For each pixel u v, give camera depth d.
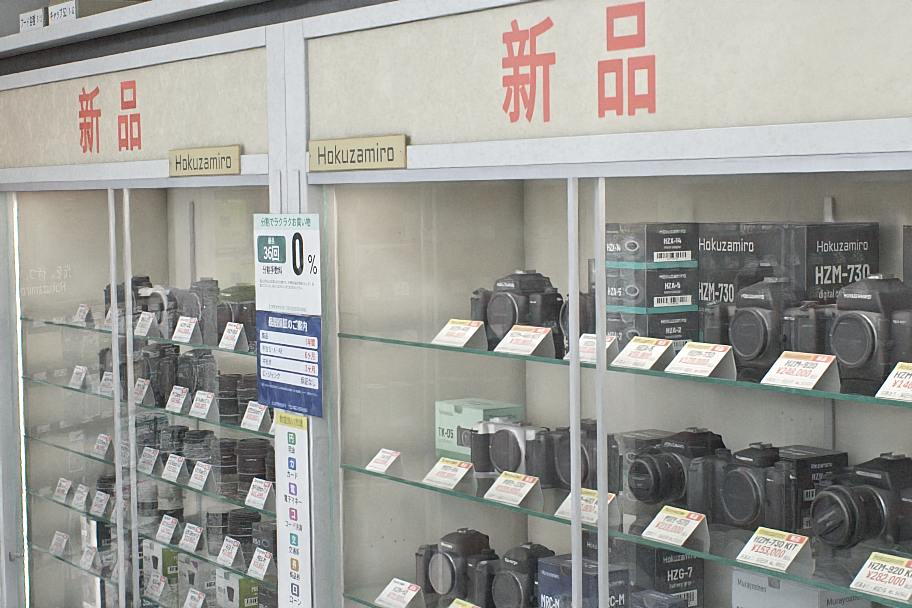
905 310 1.858
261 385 2.720
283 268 2.640
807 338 1.926
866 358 1.856
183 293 3.363
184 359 3.373
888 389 1.731
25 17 3.670
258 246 2.706
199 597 3.144
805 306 1.928
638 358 2.062
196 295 3.308
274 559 3.026
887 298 1.860
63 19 3.491
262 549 2.933
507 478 2.331
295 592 2.658
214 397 3.067
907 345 1.842
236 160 2.756
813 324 1.922
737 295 2.034
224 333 2.998
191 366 3.332
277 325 2.665
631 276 2.168
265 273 2.690
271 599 3.042
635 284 2.162
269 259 2.677
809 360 1.852
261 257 2.699
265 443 3.144
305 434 2.606
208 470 3.083
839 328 1.887
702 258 2.267
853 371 1.887
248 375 3.128
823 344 1.929
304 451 2.612
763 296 1.996
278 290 2.657
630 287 2.171
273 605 3.037
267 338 2.695
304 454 2.612
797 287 2.019
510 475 2.332
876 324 1.857
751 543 1.924
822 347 1.928
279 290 2.654
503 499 2.298
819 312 1.926
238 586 3.152
